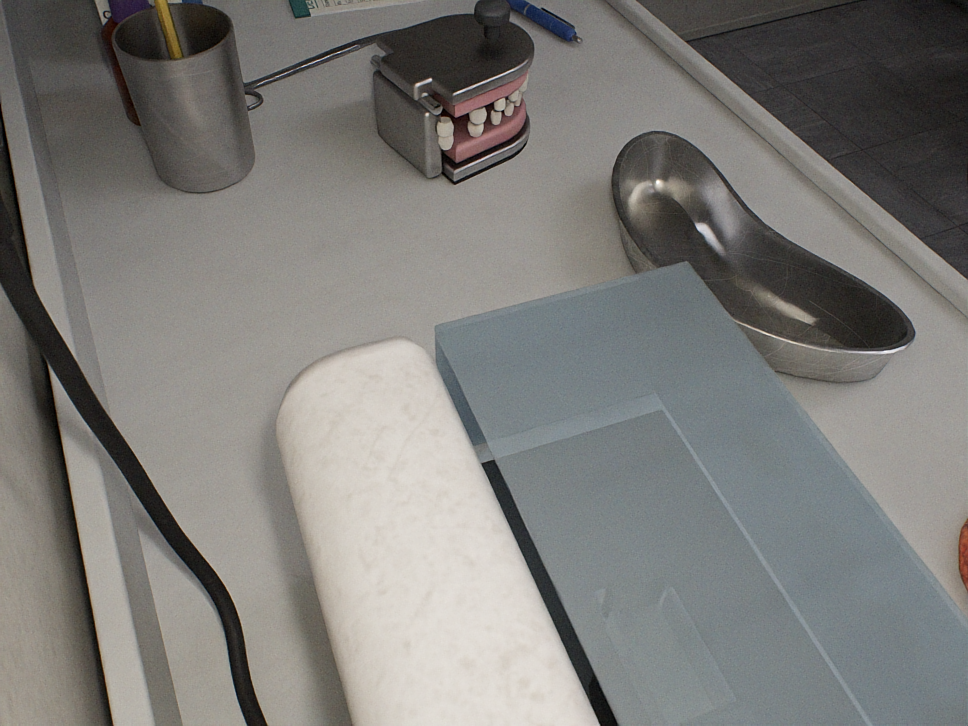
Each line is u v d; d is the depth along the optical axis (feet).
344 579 0.733
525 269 1.679
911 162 6.839
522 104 1.911
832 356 1.414
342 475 0.780
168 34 1.722
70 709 0.903
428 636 0.674
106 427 0.930
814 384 1.497
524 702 0.640
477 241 1.730
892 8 8.478
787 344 1.423
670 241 1.731
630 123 2.005
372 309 1.604
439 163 1.827
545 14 2.268
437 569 0.709
